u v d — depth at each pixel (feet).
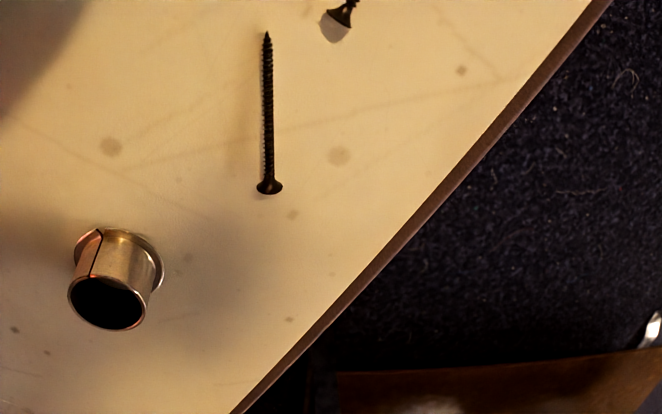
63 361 0.721
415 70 0.488
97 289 0.608
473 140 0.538
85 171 0.530
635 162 3.749
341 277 0.642
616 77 3.303
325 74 0.486
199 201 0.562
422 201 0.581
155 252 0.594
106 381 0.752
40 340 0.691
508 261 4.274
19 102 0.475
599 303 4.737
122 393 0.773
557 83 3.322
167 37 0.453
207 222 0.580
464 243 4.116
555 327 4.887
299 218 0.584
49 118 0.489
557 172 3.761
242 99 0.496
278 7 0.445
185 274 0.624
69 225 0.570
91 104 0.485
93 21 0.436
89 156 0.519
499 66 0.489
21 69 0.455
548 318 4.787
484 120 0.524
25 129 0.494
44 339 0.690
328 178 0.555
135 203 0.558
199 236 0.591
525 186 3.820
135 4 0.432
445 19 0.459
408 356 4.942
